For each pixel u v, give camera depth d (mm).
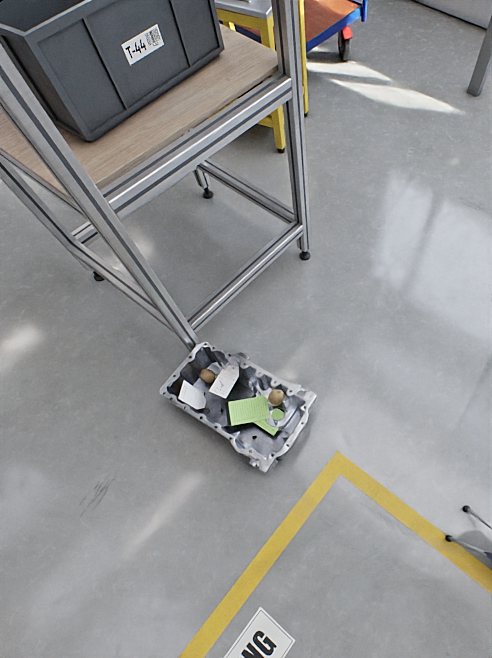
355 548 985
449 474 1069
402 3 2176
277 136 1553
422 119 1742
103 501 1019
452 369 1208
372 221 1468
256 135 1668
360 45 1987
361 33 2035
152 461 1066
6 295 1286
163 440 1091
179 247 1392
